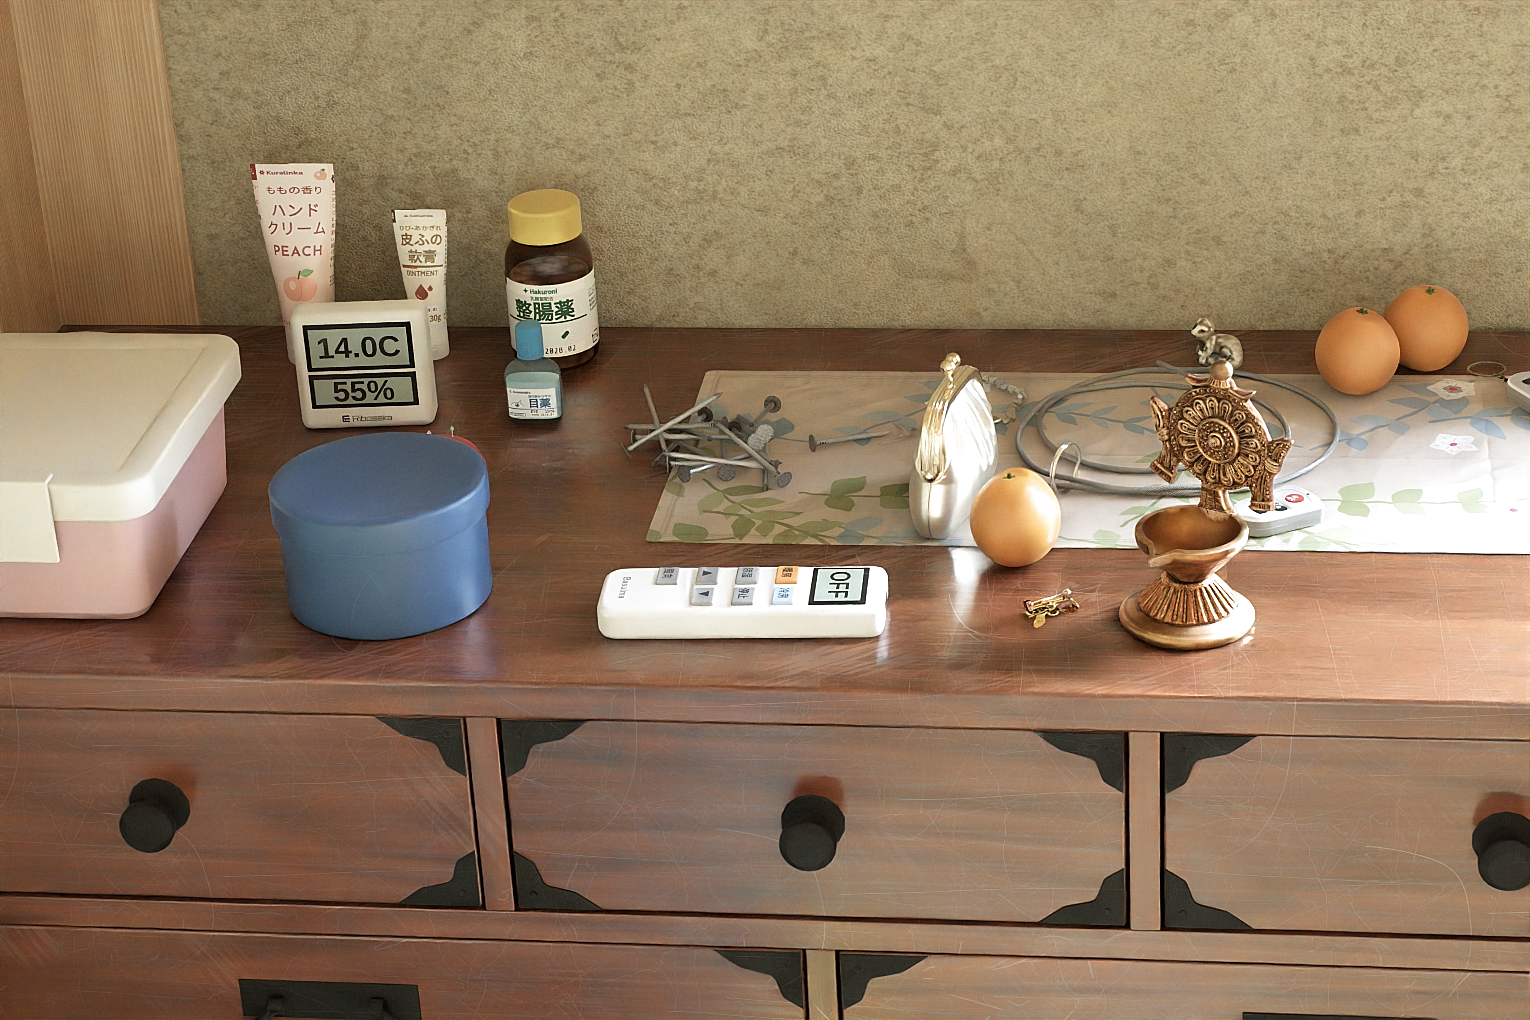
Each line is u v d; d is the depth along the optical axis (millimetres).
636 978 1819
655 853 1782
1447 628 1741
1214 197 2072
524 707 1748
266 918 1833
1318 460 1916
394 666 1765
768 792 1756
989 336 2109
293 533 1777
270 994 1855
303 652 1784
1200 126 2054
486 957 1826
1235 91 2041
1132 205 2082
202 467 1907
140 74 2126
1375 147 2044
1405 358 2011
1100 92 2053
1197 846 1736
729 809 1764
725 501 1918
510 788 1777
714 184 2113
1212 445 1738
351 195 2150
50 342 1946
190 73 2128
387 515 1768
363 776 1786
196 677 1768
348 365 2014
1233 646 1736
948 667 1733
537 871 1796
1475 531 1835
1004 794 1738
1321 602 1774
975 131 2074
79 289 2199
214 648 1794
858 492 1919
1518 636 1730
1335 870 1731
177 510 1865
